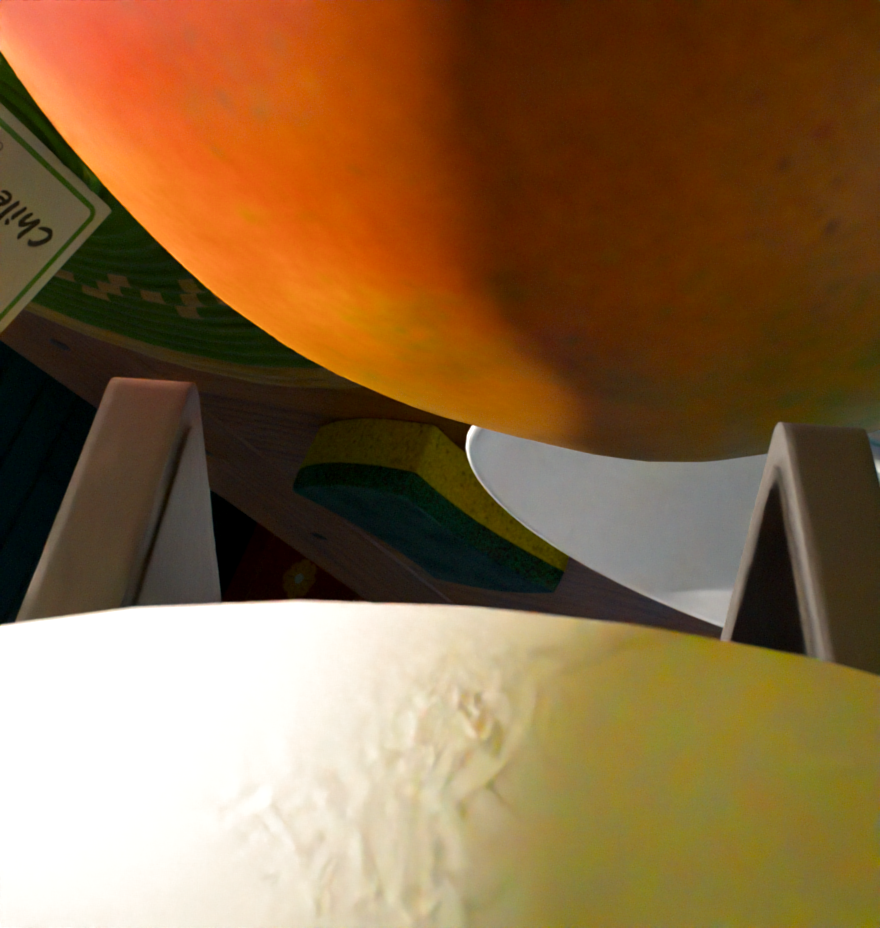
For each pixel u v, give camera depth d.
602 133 0.104
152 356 0.507
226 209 0.121
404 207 0.111
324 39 0.101
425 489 0.473
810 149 0.108
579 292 0.118
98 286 0.458
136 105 0.114
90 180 0.378
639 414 0.137
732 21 0.099
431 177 0.108
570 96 0.101
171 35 0.106
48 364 0.597
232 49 0.104
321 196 0.113
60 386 2.821
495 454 0.288
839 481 0.066
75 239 0.389
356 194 0.111
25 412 2.767
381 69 0.101
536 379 0.132
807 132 0.107
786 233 0.115
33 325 0.551
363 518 0.516
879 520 0.064
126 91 0.114
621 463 0.315
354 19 0.099
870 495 0.065
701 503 0.321
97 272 0.448
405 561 0.680
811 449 0.068
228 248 0.128
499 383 0.136
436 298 0.121
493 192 0.108
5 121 0.359
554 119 0.103
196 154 0.115
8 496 2.760
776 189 0.110
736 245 0.114
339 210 0.114
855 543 0.063
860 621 0.060
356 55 0.101
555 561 0.510
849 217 0.115
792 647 0.063
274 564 2.966
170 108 0.112
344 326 0.133
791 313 0.123
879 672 0.058
